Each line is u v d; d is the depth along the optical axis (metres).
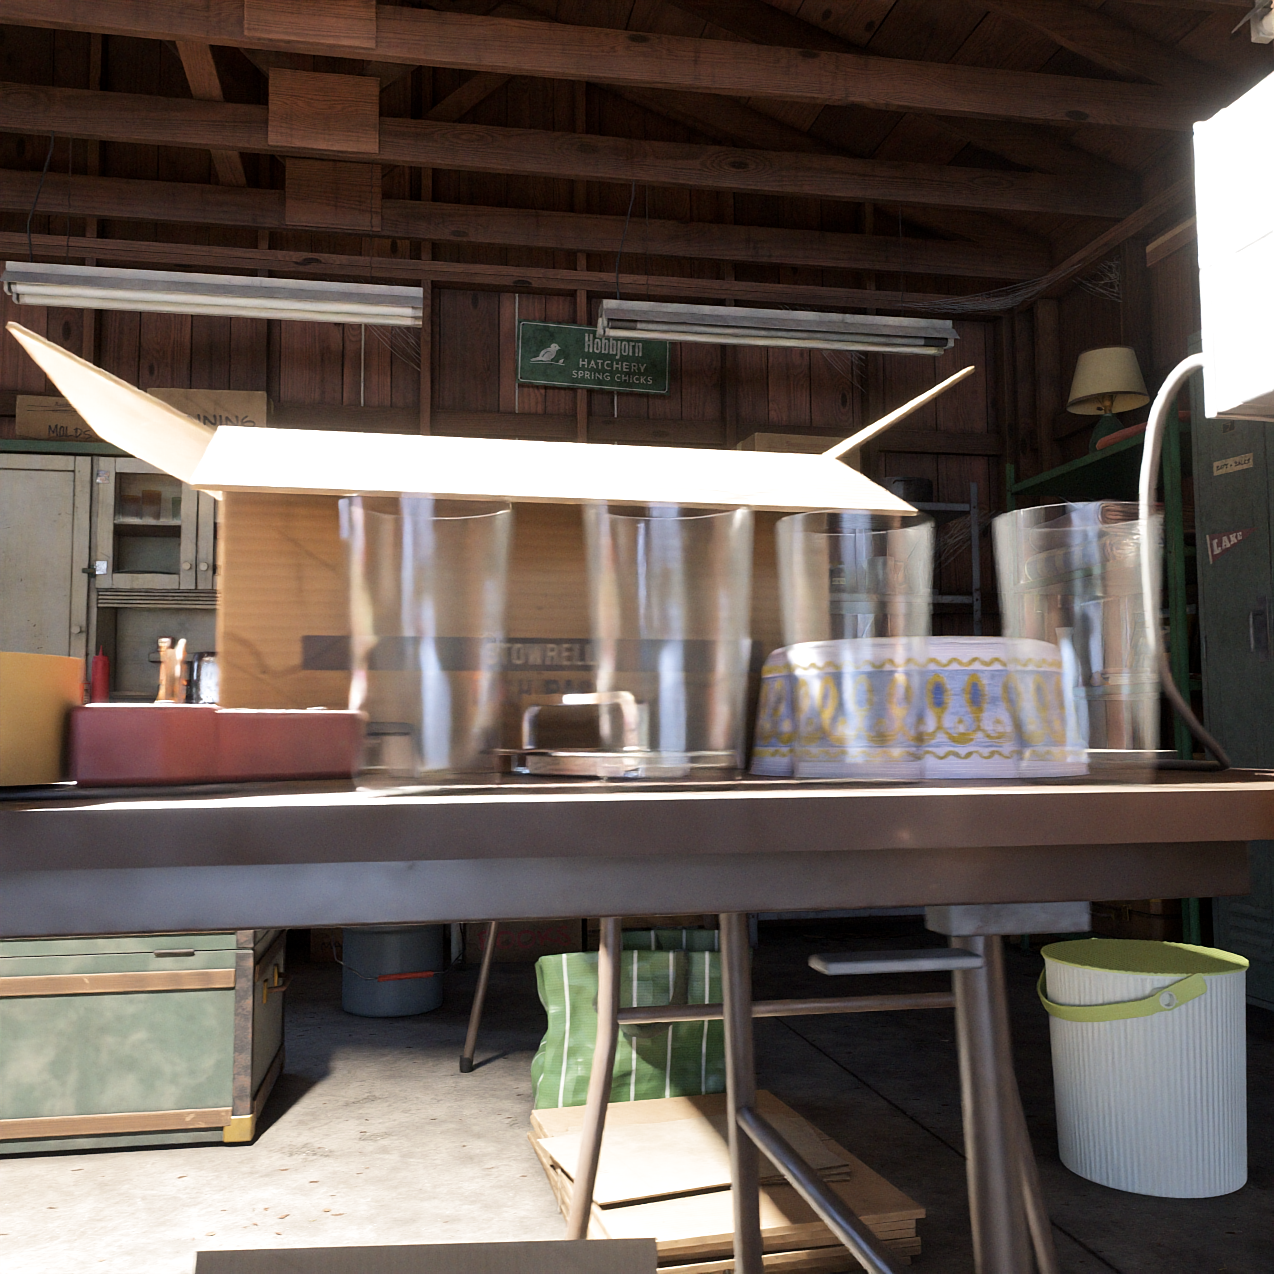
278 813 0.401
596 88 5.031
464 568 0.745
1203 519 3.243
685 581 0.775
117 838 0.391
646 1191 1.810
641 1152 1.978
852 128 4.731
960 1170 2.133
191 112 3.804
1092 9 3.742
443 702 0.735
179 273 3.733
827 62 3.559
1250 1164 2.159
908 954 0.557
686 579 0.776
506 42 3.380
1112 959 2.144
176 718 0.478
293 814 0.402
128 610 4.427
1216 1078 2.019
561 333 4.825
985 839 0.448
